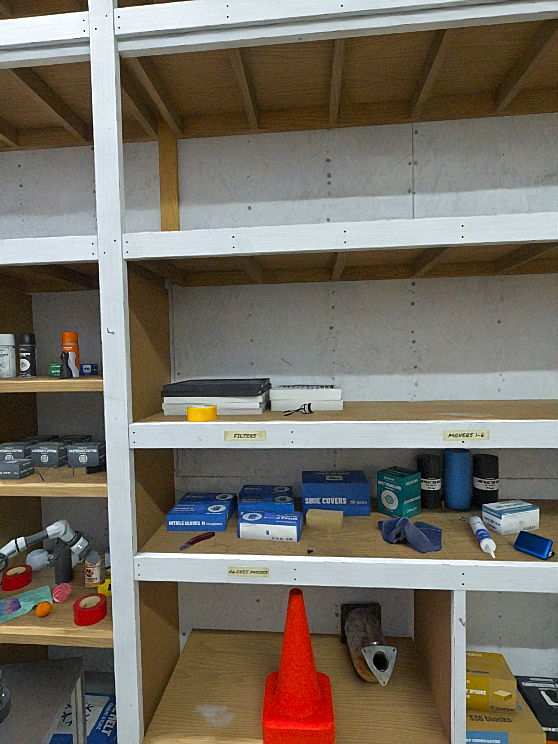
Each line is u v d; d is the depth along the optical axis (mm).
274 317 2064
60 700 1452
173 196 2043
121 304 1449
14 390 1503
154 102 1763
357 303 2024
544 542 1422
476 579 1382
